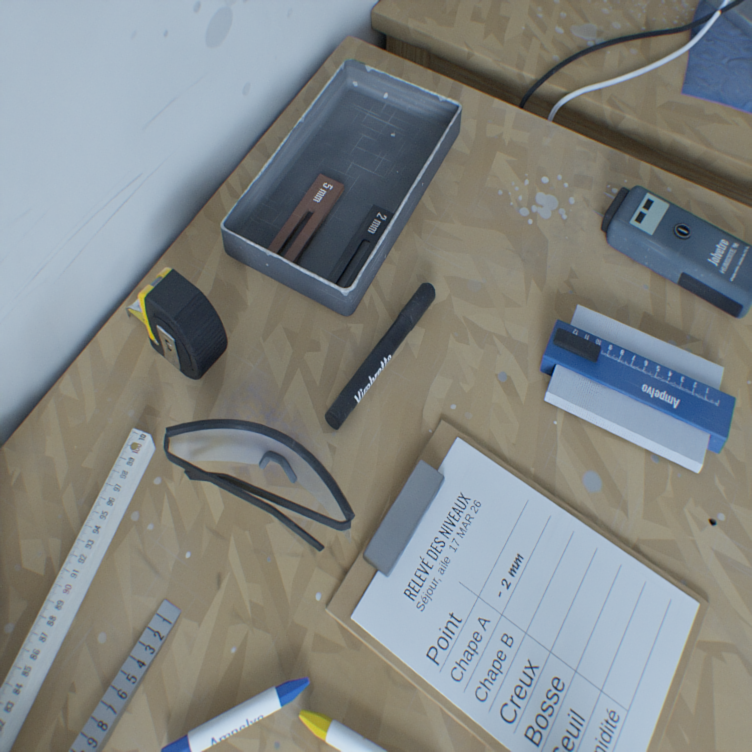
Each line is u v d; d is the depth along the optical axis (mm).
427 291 661
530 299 676
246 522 569
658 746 486
